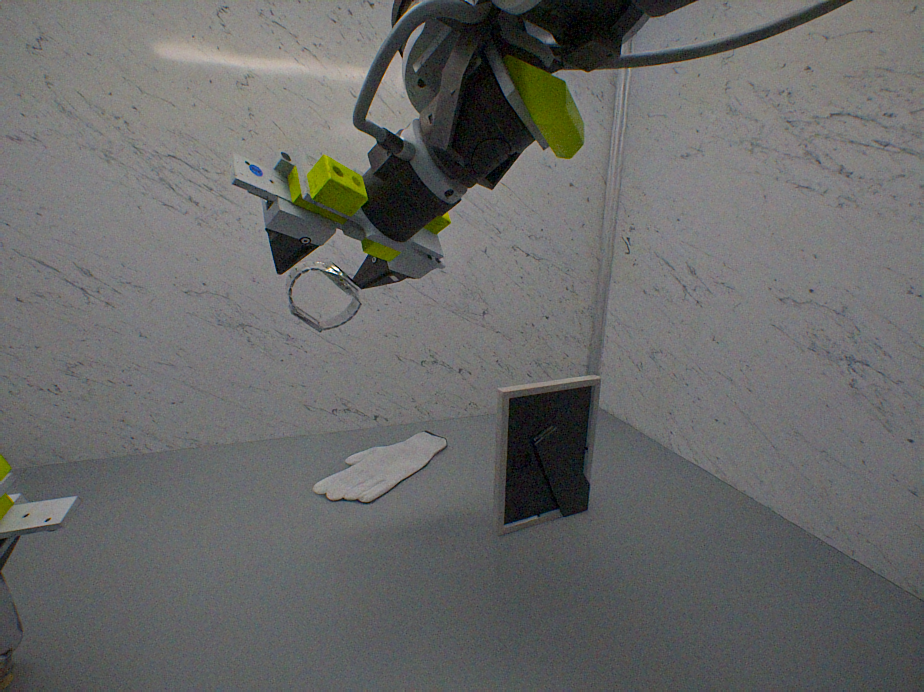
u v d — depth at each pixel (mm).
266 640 316
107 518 468
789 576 380
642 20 157
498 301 737
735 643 313
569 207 730
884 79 358
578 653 305
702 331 567
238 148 563
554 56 210
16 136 495
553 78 172
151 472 572
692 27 554
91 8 485
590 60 166
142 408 613
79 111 506
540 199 710
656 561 399
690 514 474
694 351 583
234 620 334
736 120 498
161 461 604
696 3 546
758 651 306
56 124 503
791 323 448
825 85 403
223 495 515
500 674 289
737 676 288
